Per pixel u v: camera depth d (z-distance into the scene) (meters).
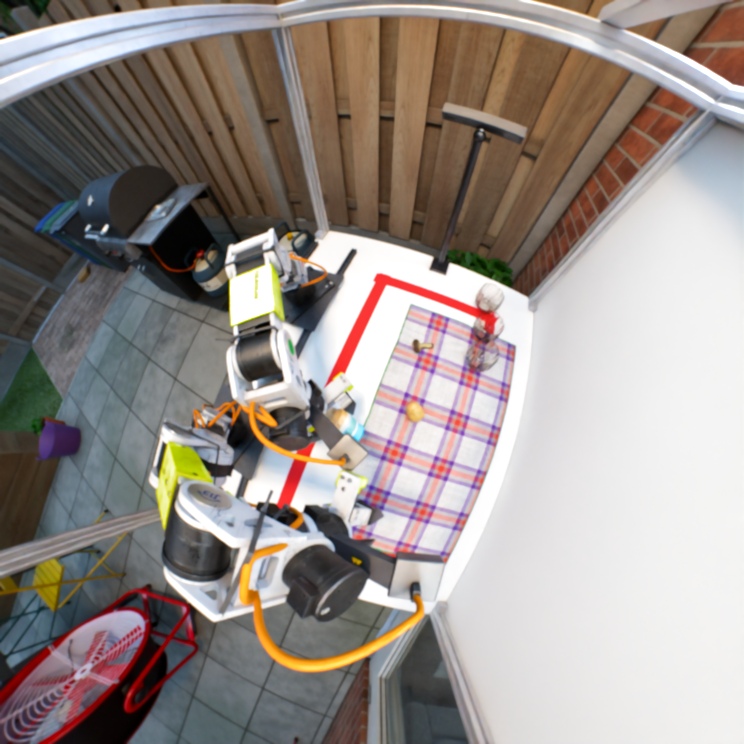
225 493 0.146
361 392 0.612
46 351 1.460
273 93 0.554
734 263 0.093
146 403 1.294
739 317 0.090
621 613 0.105
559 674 0.112
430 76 0.422
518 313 0.688
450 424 0.586
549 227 0.812
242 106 0.609
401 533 0.503
